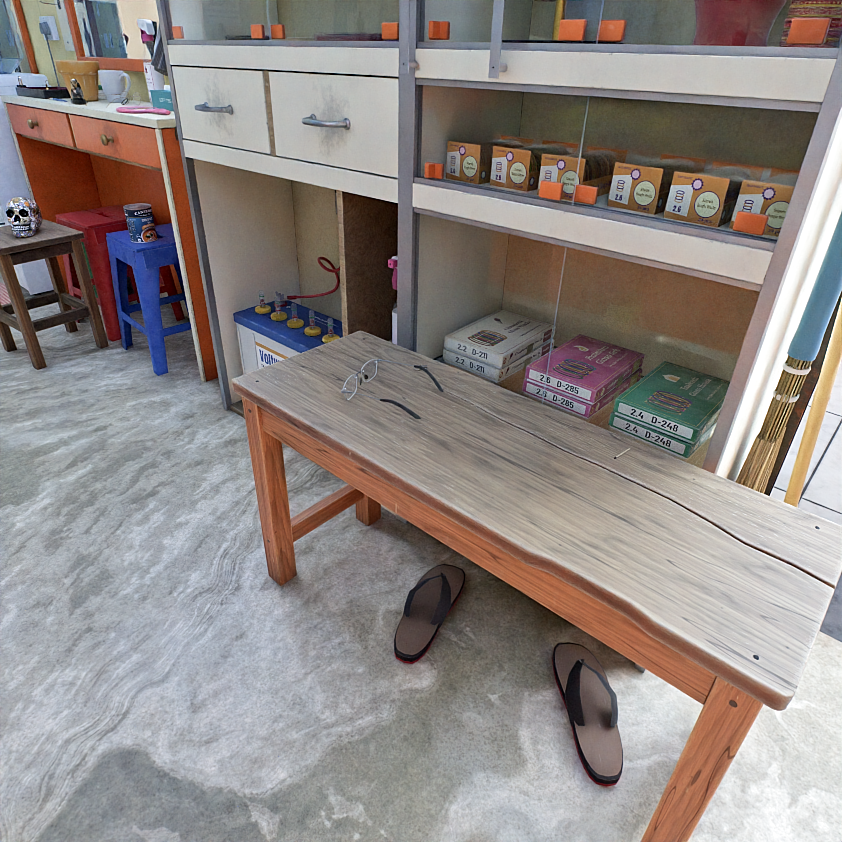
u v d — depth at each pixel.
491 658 1.182
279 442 1.162
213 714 1.067
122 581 1.328
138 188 2.519
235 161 1.421
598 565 0.717
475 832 0.914
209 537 1.455
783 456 1.263
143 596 1.293
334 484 1.647
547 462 0.898
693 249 0.806
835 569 0.721
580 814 0.940
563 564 0.718
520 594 1.326
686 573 0.709
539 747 1.031
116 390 2.067
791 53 0.661
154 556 1.396
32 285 2.785
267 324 1.720
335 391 1.070
